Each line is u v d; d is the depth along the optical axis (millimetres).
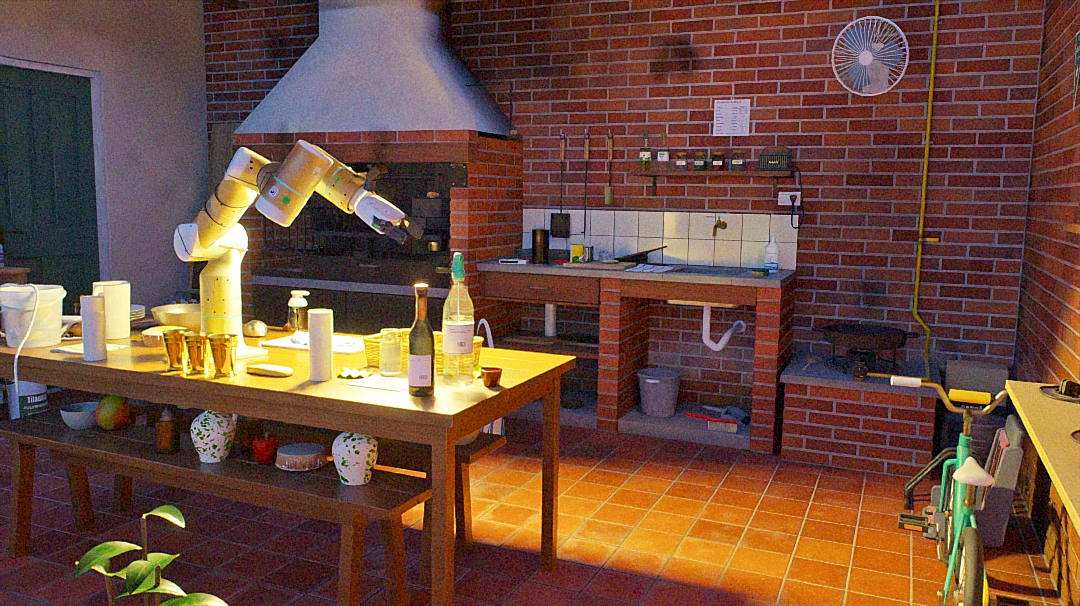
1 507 3397
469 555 3020
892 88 4390
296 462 2504
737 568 2950
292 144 5102
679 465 4070
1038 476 3354
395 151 4809
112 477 3770
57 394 5256
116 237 5659
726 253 4823
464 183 4646
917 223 4416
